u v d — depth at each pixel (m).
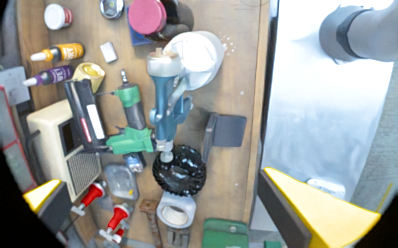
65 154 0.421
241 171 0.500
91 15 0.453
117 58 0.469
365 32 0.339
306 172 0.665
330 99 0.584
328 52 0.540
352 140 0.606
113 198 0.615
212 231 0.552
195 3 0.407
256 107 0.447
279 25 0.553
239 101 0.450
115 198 0.613
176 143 0.509
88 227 0.636
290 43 0.561
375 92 0.553
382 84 0.543
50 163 0.414
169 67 0.188
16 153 0.306
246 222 0.548
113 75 0.486
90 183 0.521
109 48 0.455
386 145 1.294
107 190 0.609
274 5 1.054
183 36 0.304
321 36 0.529
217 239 0.526
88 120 0.442
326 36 0.506
